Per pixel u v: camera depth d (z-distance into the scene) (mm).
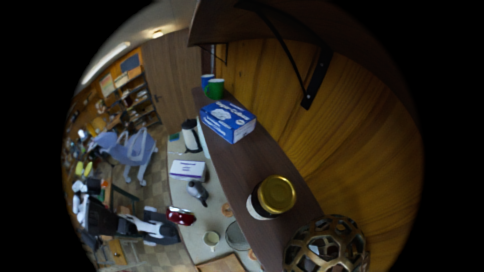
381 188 66
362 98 71
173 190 576
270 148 313
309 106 178
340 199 164
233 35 160
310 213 213
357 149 113
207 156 721
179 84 1136
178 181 614
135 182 1301
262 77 268
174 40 520
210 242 429
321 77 119
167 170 643
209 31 107
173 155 717
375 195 78
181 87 1192
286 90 218
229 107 326
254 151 300
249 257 401
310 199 234
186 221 365
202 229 481
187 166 605
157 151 1735
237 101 463
